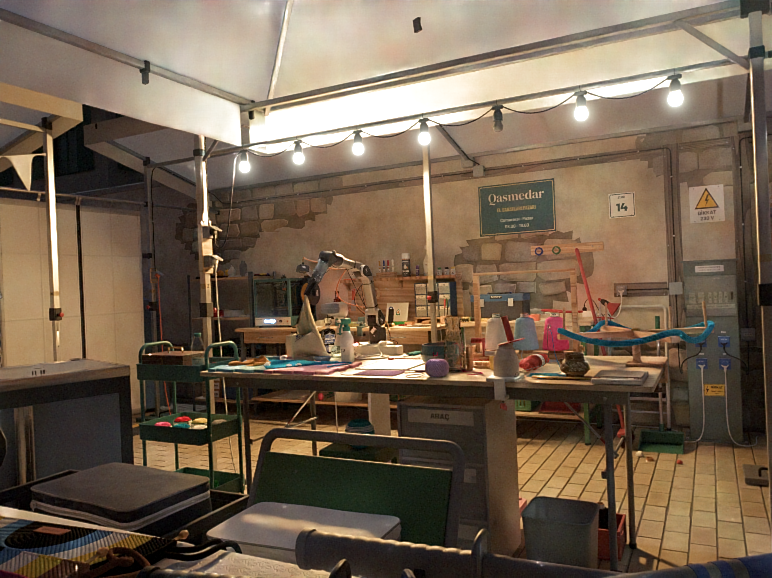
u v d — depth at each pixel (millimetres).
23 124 3877
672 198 4393
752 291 4194
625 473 3474
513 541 2482
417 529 1098
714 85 3847
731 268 3979
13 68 2240
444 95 3036
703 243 4334
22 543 845
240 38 2826
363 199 5539
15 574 680
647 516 2842
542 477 3467
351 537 644
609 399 2015
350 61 3031
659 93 3966
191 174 5895
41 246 4653
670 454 3799
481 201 5026
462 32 2750
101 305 5068
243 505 1367
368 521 1060
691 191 4339
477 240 5077
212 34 2721
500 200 4955
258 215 6095
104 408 2011
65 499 1258
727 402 4006
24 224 4545
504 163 4963
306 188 5810
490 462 2267
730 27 2482
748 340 4167
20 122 3862
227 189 6152
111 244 5171
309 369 2548
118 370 2042
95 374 1993
